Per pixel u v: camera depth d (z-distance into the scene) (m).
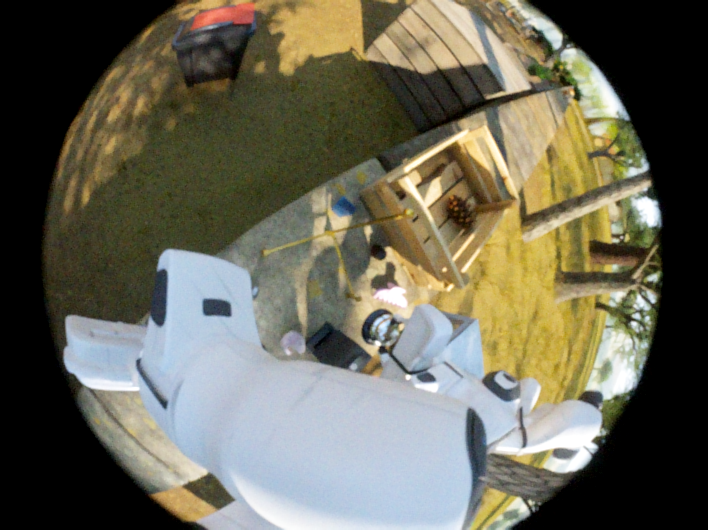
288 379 0.080
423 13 0.860
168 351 0.088
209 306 0.118
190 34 0.525
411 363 0.391
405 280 0.682
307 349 0.563
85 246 0.711
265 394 0.072
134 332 0.137
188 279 0.112
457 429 0.056
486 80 0.965
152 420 0.367
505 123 1.006
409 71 1.303
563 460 0.242
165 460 0.355
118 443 0.274
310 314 0.566
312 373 0.086
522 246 2.300
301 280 0.558
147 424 0.356
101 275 0.777
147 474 0.296
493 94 0.999
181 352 0.094
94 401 0.267
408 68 1.289
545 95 1.685
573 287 2.638
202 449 0.062
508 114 1.042
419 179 0.462
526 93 1.974
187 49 0.615
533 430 0.306
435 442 0.052
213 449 0.058
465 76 1.047
